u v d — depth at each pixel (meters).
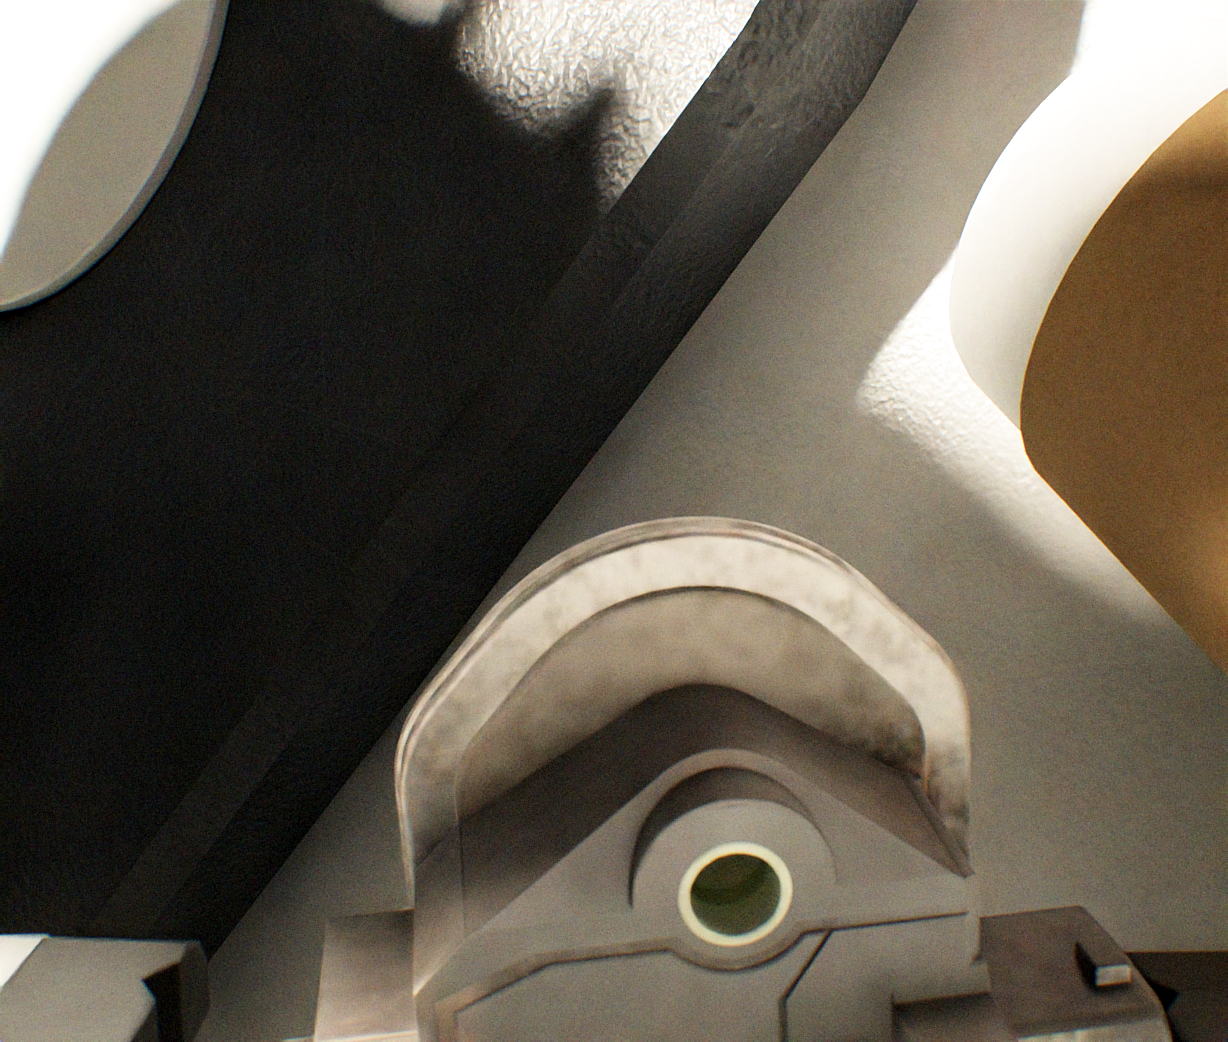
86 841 0.231
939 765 0.099
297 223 0.228
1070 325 0.142
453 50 0.216
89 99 0.259
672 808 0.083
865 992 0.086
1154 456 0.135
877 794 0.090
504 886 0.085
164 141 0.246
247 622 0.220
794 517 0.210
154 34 0.252
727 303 0.222
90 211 0.254
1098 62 0.149
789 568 0.094
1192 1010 0.091
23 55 0.273
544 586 0.093
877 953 0.085
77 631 0.241
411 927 0.094
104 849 0.229
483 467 0.206
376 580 0.211
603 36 0.201
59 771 0.237
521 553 0.235
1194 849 0.174
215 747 0.219
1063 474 0.150
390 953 0.091
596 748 0.092
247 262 0.233
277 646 0.215
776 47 0.189
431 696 0.095
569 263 0.198
